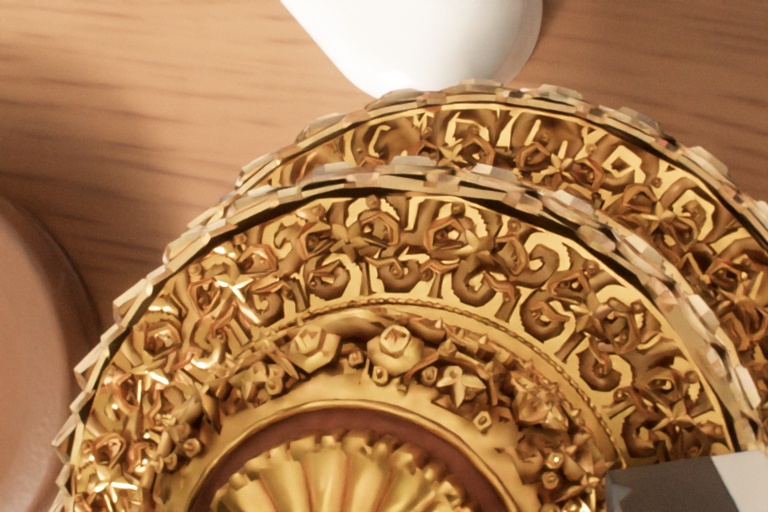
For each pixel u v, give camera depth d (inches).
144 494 7.07
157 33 13.07
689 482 6.30
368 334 6.84
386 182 7.37
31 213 13.41
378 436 6.69
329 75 12.78
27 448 12.41
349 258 7.33
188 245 7.59
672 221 8.64
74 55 13.24
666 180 8.65
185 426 6.95
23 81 13.36
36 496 12.42
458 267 7.25
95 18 13.18
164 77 13.08
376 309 7.04
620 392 7.10
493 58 11.50
